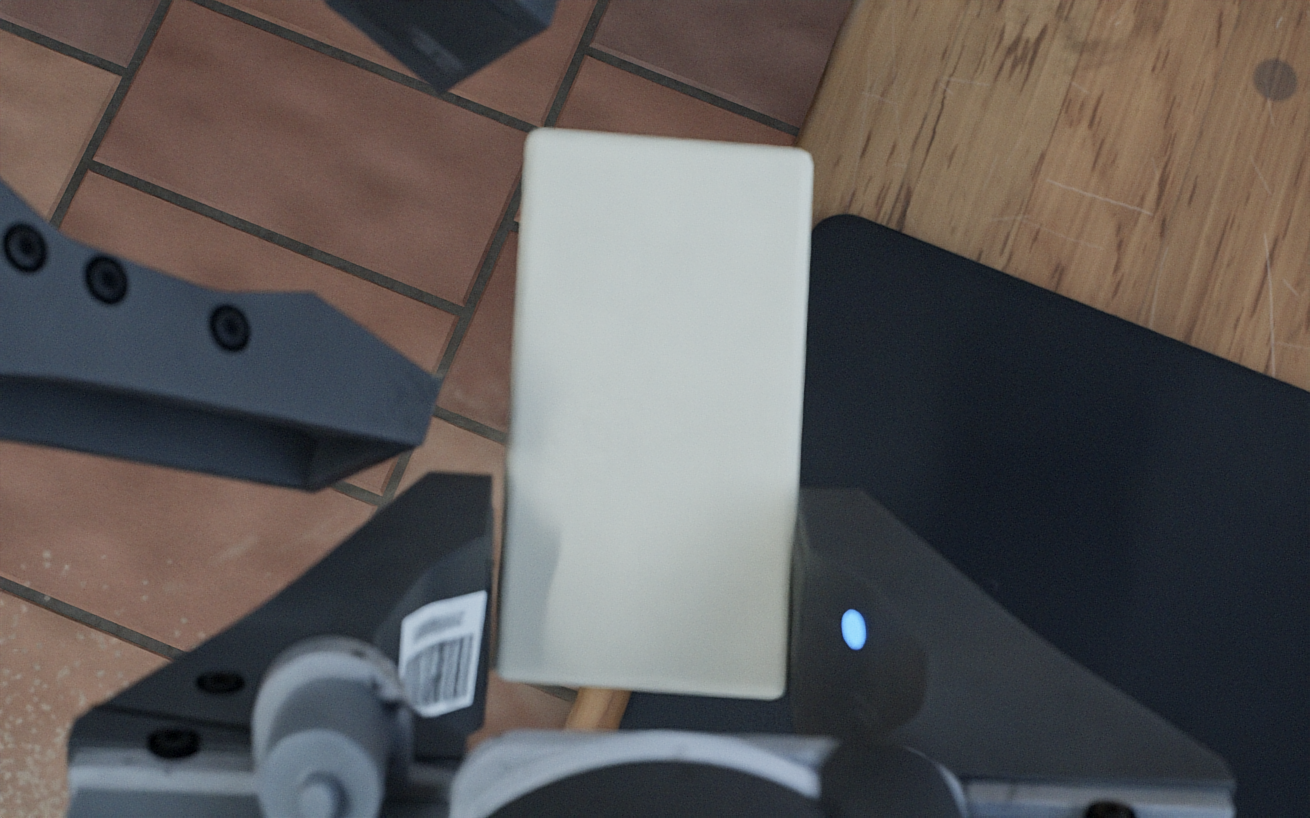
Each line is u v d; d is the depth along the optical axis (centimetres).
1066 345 54.4
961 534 52.8
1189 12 57.7
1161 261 55.6
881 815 11.6
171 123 143.9
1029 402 53.9
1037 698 28.0
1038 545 52.9
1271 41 57.6
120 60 145.0
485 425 139.6
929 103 56.5
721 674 33.0
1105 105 56.8
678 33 148.0
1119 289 55.3
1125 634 52.4
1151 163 56.4
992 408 53.8
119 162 142.9
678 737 23.2
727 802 22.2
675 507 33.3
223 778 25.5
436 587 30.4
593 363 33.5
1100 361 54.3
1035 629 52.3
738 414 33.5
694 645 33.1
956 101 56.6
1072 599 52.5
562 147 33.9
